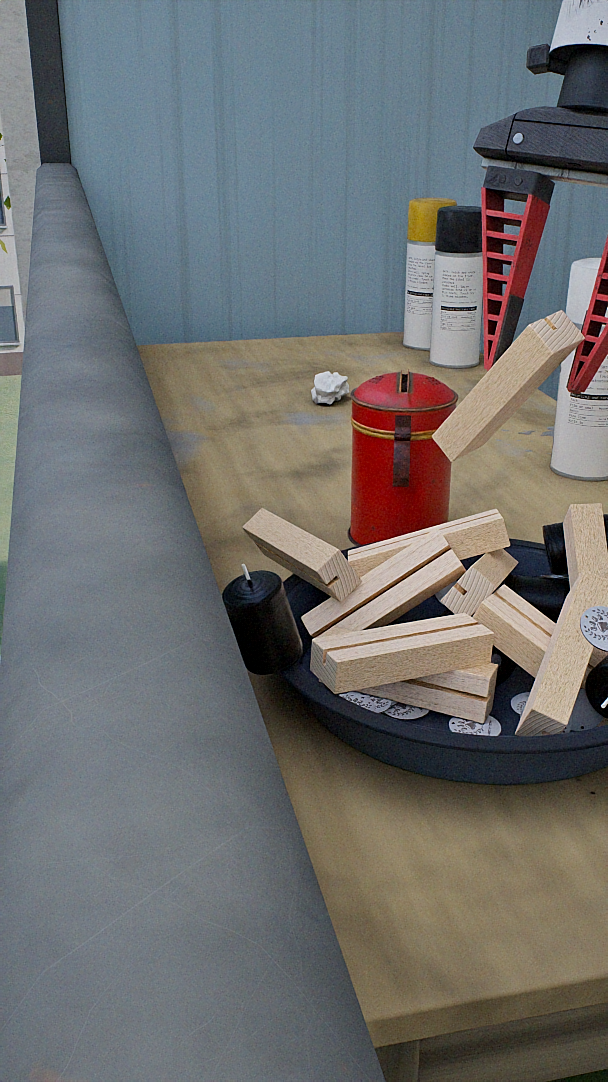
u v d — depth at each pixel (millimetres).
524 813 547
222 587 787
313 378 1326
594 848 523
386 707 629
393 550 694
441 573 658
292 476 1004
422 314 1440
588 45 585
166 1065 128
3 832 176
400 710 630
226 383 1304
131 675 211
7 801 183
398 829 536
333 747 601
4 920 157
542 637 622
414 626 617
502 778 564
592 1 526
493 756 553
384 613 662
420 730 546
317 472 1014
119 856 163
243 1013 135
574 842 527
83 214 904
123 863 161
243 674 225
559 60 563
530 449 1076
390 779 574
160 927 149
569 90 549
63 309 538
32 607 243
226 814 172
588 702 601
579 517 676
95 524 282
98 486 308
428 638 603
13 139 1522
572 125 549
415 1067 476
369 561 696
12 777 188
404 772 579
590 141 545
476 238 1308
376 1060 138
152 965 143
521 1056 504
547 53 562
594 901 489
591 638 585
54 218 873
